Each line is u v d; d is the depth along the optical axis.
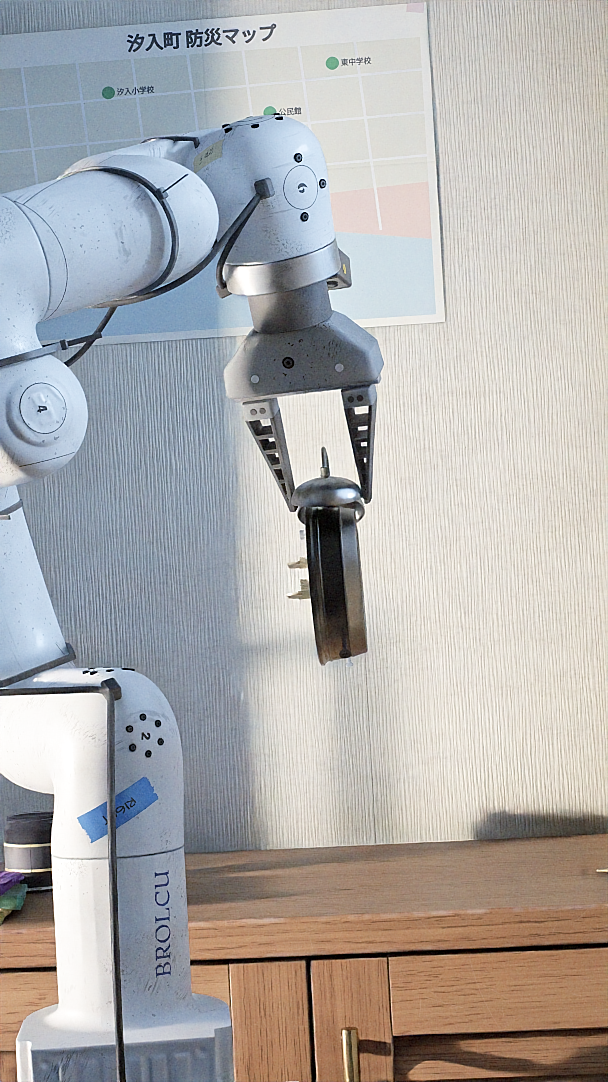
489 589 1.660
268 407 1.242
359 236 1.677
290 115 1.685
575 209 1.665
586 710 1.650
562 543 1.656
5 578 1.171
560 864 1.459
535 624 1.656
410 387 1.671
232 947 1.280
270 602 1.674
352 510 1.276
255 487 1.678
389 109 1.679
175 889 1.084
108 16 1.703
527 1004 1.272
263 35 1.690
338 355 1.210
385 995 1.279
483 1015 1.274
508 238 1.669
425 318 1.671
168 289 1.132
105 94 1.698
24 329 1.057
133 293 1.129
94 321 1.693
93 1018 1.062
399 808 1.659
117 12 1.702
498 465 1.663
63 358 1.695
